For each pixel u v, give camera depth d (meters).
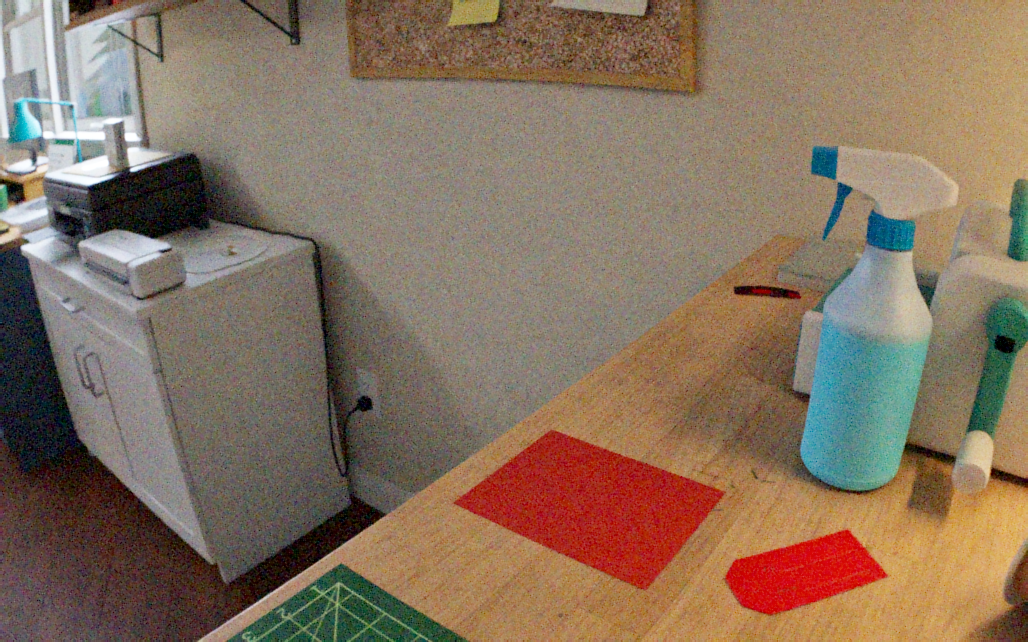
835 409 0.439
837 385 0.434
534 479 0.489
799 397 0.572
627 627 0.366
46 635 1.391
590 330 1.263
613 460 0.506
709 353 0.649
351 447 1.882
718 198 1.028
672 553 0.416
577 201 1.183
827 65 0.852
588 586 0.396
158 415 1.422
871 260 0.411
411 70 1.271
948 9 0.718
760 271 0.836
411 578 0.405
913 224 0.395
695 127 1.008
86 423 1.931
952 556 0.385
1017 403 0.421
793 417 0.545
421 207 1.407
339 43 1.384
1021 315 0.382
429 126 1.319
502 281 1.347
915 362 0.410
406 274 1.503
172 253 1.345
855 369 0.420
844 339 0.421
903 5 0.754
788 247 0.916
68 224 1.675
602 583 0.397
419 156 1.362
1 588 1.510
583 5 1.007
